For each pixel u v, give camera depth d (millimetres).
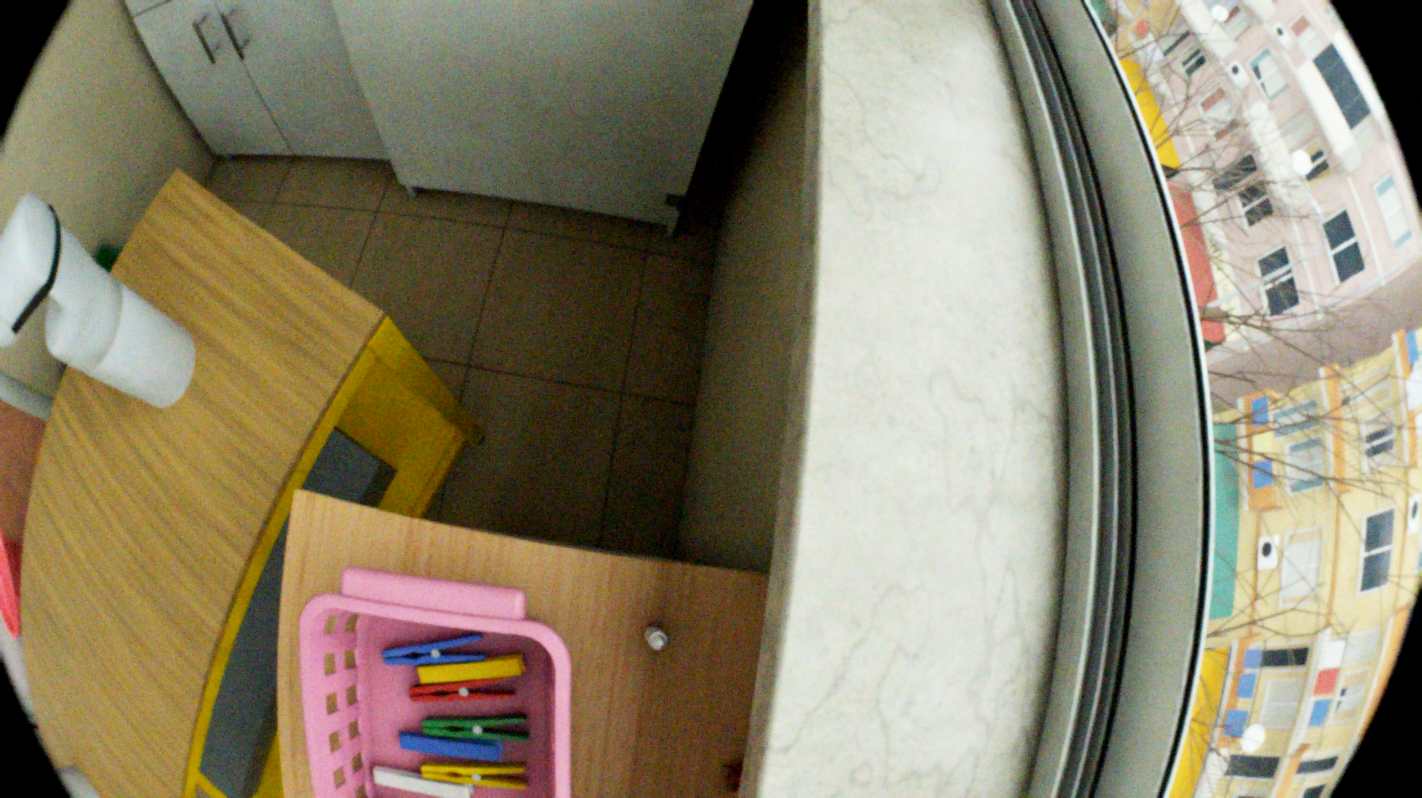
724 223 1275
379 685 322
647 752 351
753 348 816
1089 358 287
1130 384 300
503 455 1147
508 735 323
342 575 272
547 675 345
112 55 501
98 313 271
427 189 1242
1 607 389
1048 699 258
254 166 1159
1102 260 318
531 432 1169
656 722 358
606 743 348
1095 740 239
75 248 232
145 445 408
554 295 1244
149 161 822
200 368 443
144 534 387
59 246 200
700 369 1256
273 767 750
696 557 955
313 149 1102
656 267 1306
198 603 391
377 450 957
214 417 437
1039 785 236
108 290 285
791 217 725
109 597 352
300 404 463
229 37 650
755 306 846
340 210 1186
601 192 1138
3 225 299
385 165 1234
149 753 314
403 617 272
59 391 375
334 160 1210
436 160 1049
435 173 1095
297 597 325
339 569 338
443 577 353
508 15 682
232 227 480
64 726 242
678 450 1220
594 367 1225
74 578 335
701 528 957
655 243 1318
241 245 479
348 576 272
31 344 507
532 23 700
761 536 629
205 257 466
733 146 1346
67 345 241
